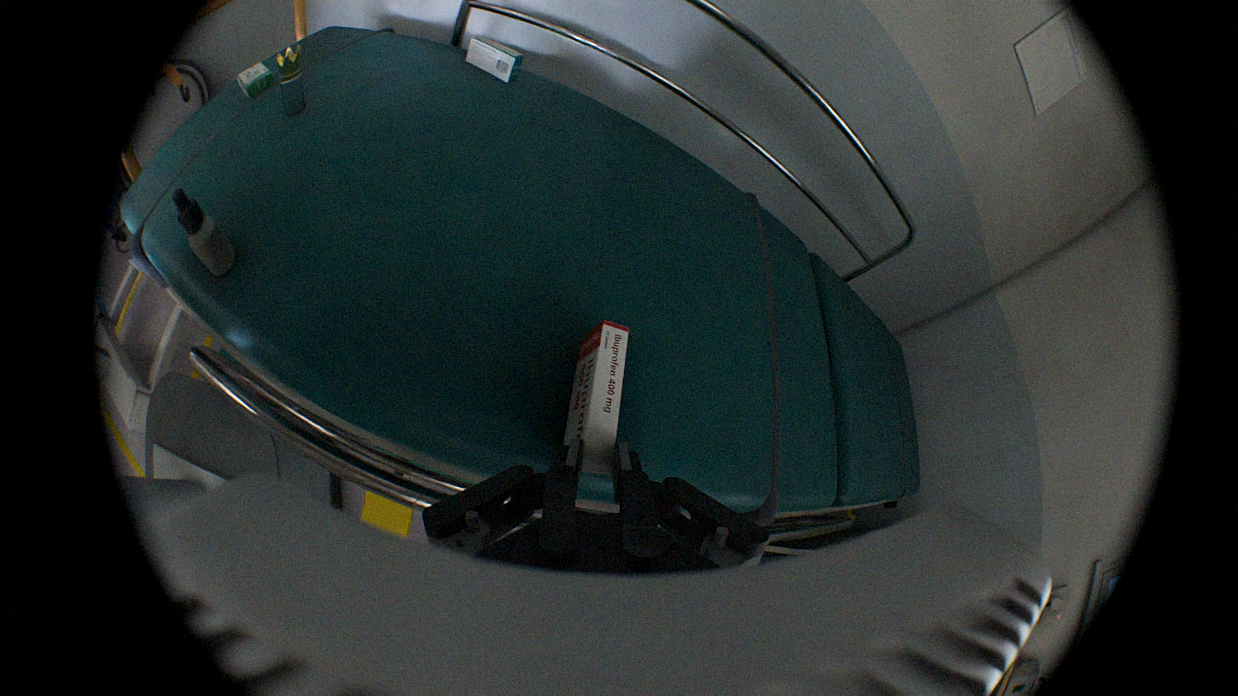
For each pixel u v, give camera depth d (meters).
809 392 0.396
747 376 0.336
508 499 0.342
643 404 0.255
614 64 0.467
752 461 0.292
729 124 0.467
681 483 0.132
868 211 0.636
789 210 0.711
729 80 0.462
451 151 0.247
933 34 0.200
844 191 0.612
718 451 0.275
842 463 0.400
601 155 0.360
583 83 0.510
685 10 0.348
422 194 0.217
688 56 0.433
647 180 0.386
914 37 0.231
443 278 0.206
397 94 0.231
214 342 0.278
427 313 0.191
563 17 0.375
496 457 0.183
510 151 0.287
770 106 0.489
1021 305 0.521
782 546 0.681
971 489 0.523
